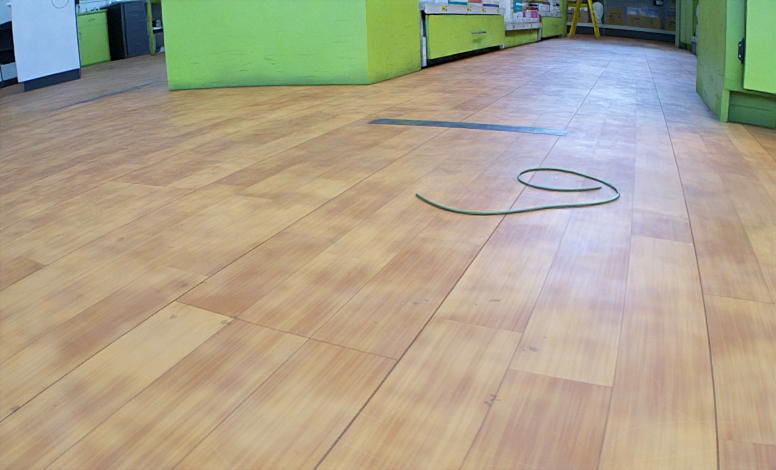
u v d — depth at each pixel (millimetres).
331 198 613
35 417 268
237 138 948
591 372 305
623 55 2858
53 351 335
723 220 515
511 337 346
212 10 1659
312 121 1051
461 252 469
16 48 3360
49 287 428
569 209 556
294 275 440
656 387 285
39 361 322
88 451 248
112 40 7151
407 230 519
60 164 890
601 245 470
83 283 435
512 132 900
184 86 1828
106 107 1628
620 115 1058
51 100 2281
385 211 568
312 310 388
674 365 302
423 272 437
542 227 514
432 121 996
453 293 404
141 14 7221
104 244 517
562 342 337
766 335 317
